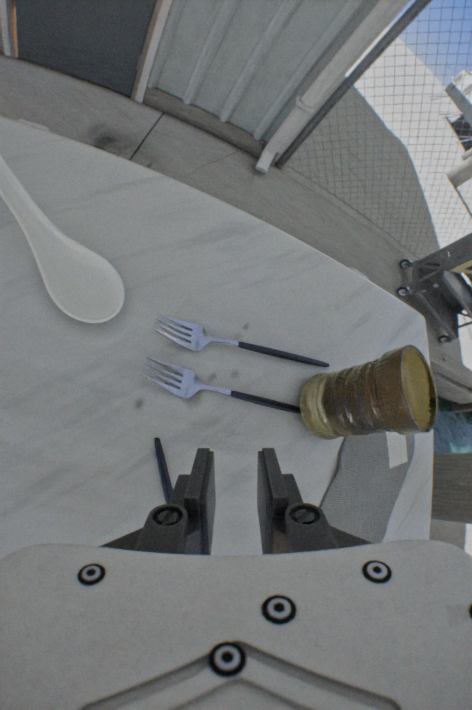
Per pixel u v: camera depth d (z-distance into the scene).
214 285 0.295
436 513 0.944
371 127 3.301
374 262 2.048
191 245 0.296
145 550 0.059
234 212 0.341
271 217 1.633
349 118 2.986
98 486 0.192
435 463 1.034
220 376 0.269
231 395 0.258
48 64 1.165
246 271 0.321
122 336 0.236
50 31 0.990
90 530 0.178
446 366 1.902
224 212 0.333
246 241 0.335
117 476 0.201
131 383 0.229
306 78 1.237
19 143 0.230
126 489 0.201
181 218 0.301
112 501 0.193
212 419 0.253
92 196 0.256
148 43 1.101
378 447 0.337
